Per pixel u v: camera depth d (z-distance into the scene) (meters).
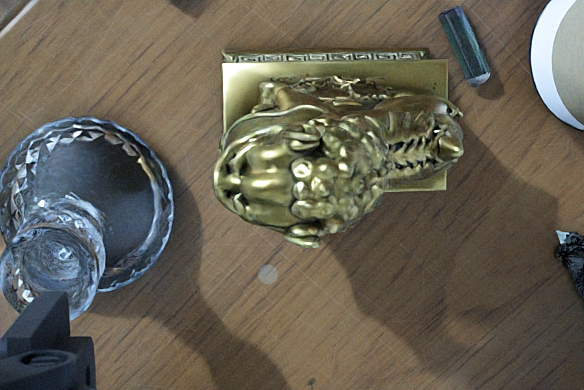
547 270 0.472
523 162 0.460
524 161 0.460
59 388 0.200
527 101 0.454
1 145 0.446
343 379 0.478
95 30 0.437
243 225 0.459
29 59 0.438
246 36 0.441
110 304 0.464
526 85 0.452
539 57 0.426
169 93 0.445
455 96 0.452
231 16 0.439
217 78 0.444
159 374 0.473
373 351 0.476
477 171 0.460
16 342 0.210
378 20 0.443
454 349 0.478
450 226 0.465
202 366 0.473
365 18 0.442
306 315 0.470
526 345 0.480
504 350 0.480
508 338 0.478
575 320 0.478
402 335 0.475
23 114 0.443
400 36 0.445
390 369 0.478
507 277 0.472
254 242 0.461
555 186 0.463
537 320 0.477
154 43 0.440
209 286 0.465
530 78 0.452
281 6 0.439
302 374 0.477
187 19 0.438
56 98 0.442
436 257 0.468
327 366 0.476
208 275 0.464
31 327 0.217
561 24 0.409
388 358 0.477
